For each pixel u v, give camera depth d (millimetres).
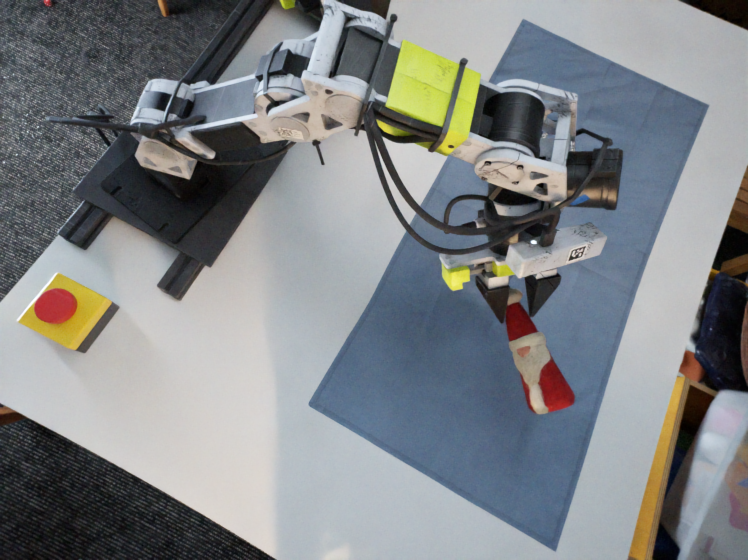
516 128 461
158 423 680
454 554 673
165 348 708
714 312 1338
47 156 1656
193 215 722
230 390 700
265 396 703
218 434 683
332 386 715
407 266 780
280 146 778
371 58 447
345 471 686
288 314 739
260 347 721
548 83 907
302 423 697
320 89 430
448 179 833
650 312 800
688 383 1195
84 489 1396
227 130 547
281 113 477
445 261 583
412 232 448
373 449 698
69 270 727
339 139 834
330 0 447
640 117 904
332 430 699
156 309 722
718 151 900
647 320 796
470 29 926
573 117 503
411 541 671
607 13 966
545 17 950
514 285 789
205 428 684
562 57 926
